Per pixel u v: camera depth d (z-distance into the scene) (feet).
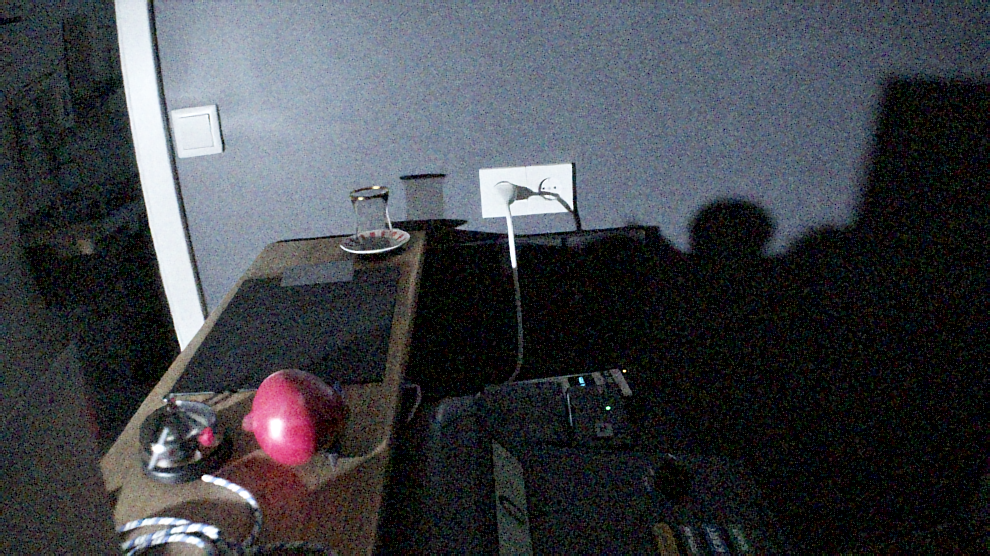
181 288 3.683
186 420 1.688
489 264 3.645
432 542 1.477
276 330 2.523
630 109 3.510
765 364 4.138
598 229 3.748
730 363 4.118
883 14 3.354
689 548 1.732
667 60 3.422
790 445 4.398
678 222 3.757
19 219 6.325
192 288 3.687
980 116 3.594
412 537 1.543
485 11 3.288
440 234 3.709
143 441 1.652
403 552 1.513
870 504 4.696
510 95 3.453
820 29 3.383
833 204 3.765
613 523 1.826
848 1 3.325
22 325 6.274
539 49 3.373
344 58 3.332
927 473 4.640
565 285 3.714
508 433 2.069
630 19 3.336
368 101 3.422
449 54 3.358
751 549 1.746
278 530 1.493
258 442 1.677
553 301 3.745
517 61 3.390
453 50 3.352
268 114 3.411
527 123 3.511
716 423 4.281
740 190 3.706
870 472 4.566
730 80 3.474
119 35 3.183
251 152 3.479
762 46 3.411
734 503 1.968
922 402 4.363
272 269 3.202
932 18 3.362
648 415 3.228
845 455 4.478
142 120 3.317
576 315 3.785
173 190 3.473
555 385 2.770
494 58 3.378
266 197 3.575
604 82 3.451
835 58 3.445
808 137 3.609
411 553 1.491
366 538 1.467
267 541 1.457
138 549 1.384
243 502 1.591
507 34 3.336
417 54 3.349
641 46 3.390
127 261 7.546
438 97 3.436
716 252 3.837
